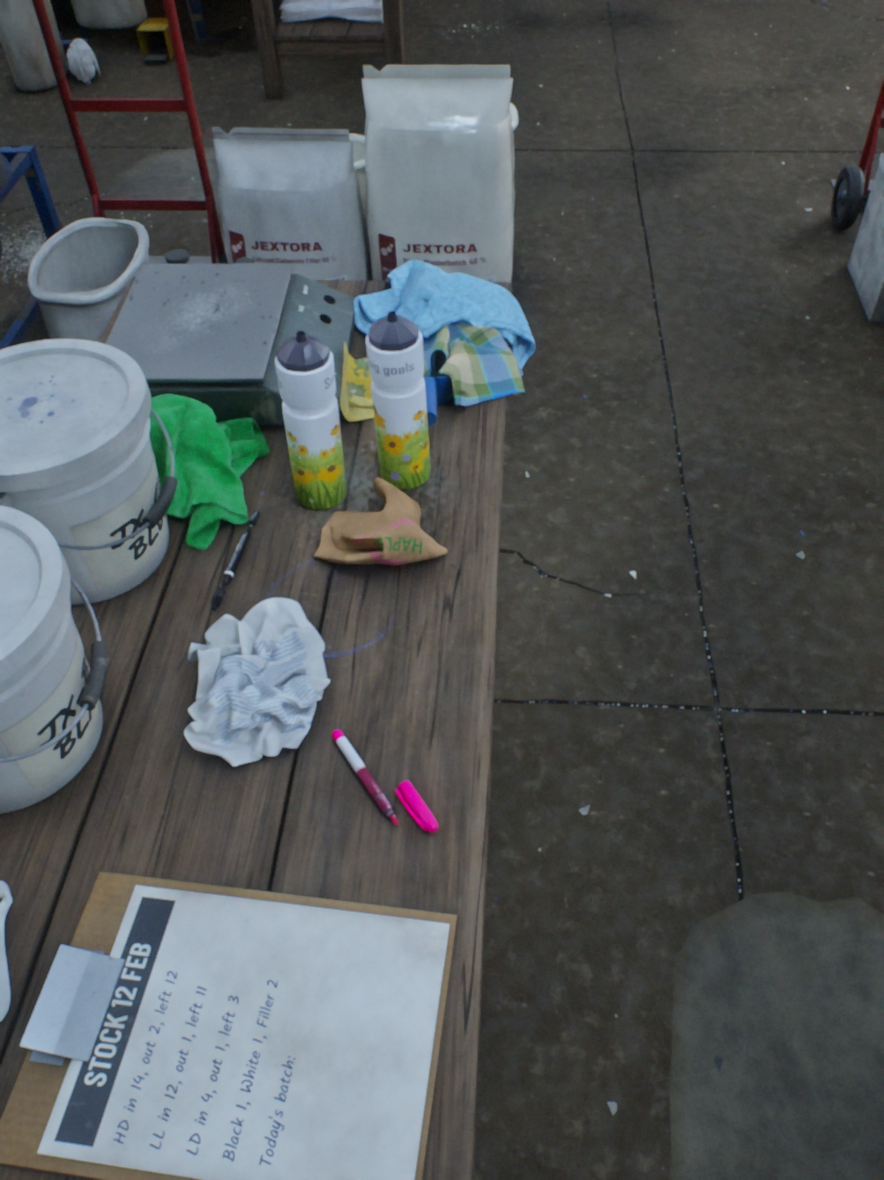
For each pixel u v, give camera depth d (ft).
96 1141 2.350
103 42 15.168
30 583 2.679
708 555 7.447
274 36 12.953
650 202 11.237
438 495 3.887
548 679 6.698
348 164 8.240
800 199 11.194
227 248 8.767
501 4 15.868
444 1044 2.494
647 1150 4.766
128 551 3.440
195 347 4.128
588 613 7.088
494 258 8.557
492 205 8.201
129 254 8.642
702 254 10.431
